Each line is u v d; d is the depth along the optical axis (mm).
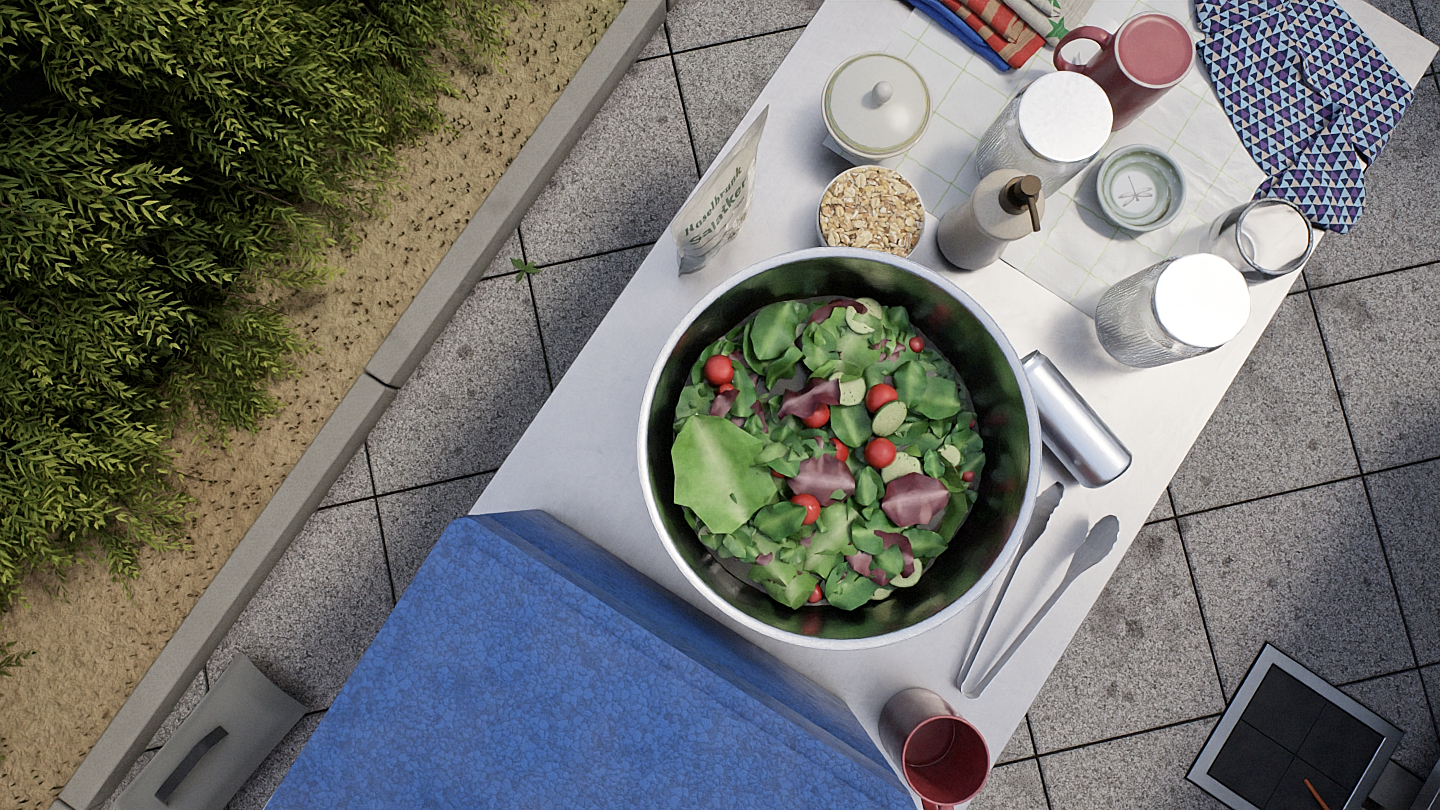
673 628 636
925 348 792
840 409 776
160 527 1635
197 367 1610
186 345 1555
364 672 574
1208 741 1602
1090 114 758
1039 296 863
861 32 888
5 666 1610
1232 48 871
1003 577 837
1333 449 1650
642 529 840
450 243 1687
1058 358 857
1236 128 877
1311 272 1683
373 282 1679
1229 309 742
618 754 570
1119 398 853
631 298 861
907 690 822
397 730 572
